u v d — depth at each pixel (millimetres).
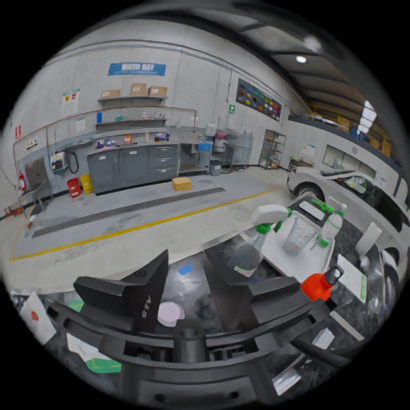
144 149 2200
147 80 1823
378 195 970
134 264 1169
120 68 1297
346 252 475
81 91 1123
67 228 1278
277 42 1317
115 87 1551
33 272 480
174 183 2578
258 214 261
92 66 864
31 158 968
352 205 1510
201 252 472
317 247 518
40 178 1349
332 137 3529
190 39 1403
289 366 101
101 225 1518
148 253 1324
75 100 1158
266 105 3826
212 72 2351
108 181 2081
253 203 2556
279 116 4593
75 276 809
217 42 1673
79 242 1175
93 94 1354
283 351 158
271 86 3461
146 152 2254
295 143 5232
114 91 1470
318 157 4460
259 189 3228
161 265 88
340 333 120
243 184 3354
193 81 2332
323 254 474
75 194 1917
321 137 3995
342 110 3583
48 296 141
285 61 2302
